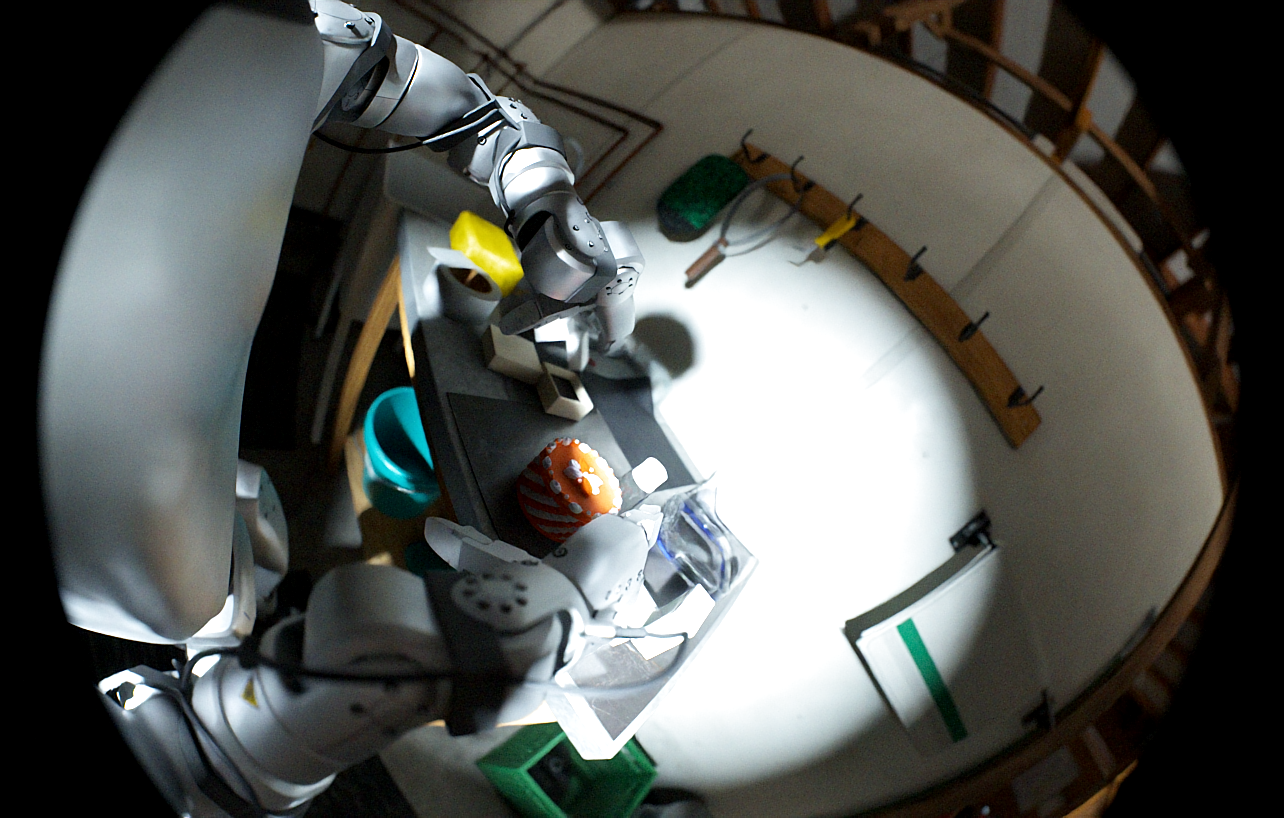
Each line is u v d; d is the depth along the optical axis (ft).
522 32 3.411
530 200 0.666
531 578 0.436
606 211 3.231
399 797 1.251
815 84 2.058
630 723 0.753
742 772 2.076
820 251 2.153
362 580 0.283
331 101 0.271
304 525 2.243
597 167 3.373
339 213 4.463
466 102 0.517
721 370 2.528
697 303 2.655
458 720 0.254
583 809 2.002
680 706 2.470
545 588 0.430
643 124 3.081
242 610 0.422
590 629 0.445
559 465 1.086
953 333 1.612
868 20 1.787
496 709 0.283
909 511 1.780
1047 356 1.237
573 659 0.434
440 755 1.817
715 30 2.620
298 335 3.141
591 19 3.670
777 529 2.240
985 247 1.463
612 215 3.183
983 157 1.325
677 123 2.846
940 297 1.651
